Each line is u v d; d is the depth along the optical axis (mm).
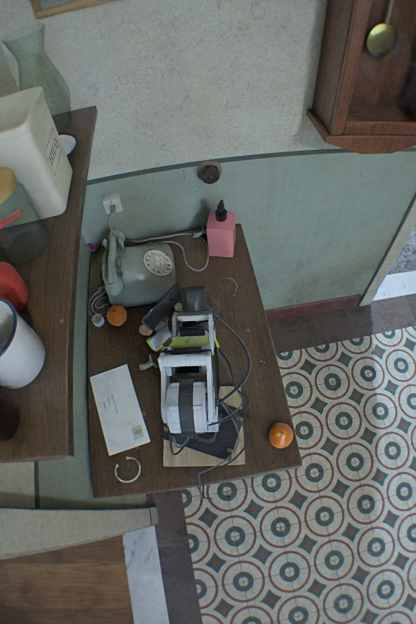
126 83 721
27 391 384
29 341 367
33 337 381
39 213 512
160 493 1435
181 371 560
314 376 1691
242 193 1094
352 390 1646
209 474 789
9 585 1193
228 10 611
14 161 422
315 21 648
